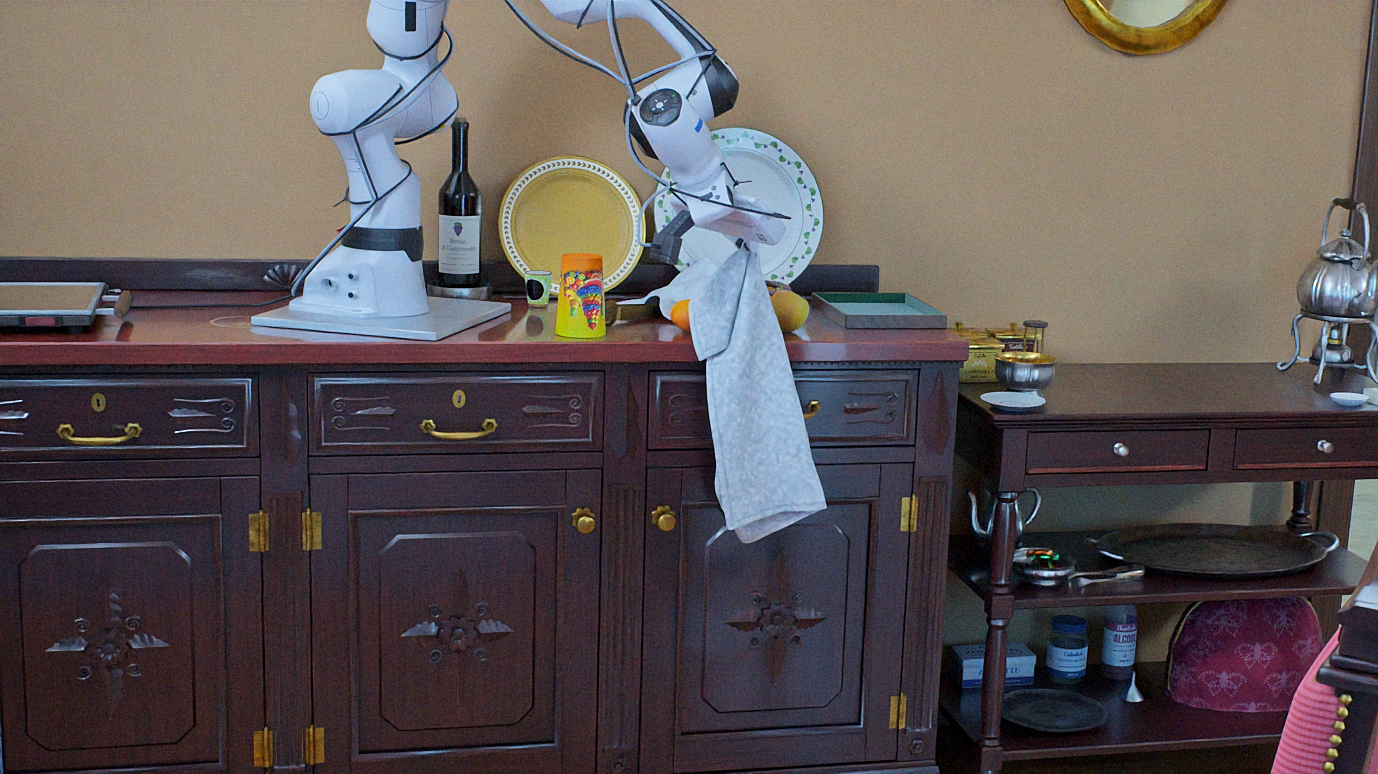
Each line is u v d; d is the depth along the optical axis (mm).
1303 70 3742
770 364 3019
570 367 2985
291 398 2885
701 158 2819
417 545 2991
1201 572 3494
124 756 2948
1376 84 3776
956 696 3667
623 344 2974
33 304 2841
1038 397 3320
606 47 3368
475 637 3050
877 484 3176
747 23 3426
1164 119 3686
